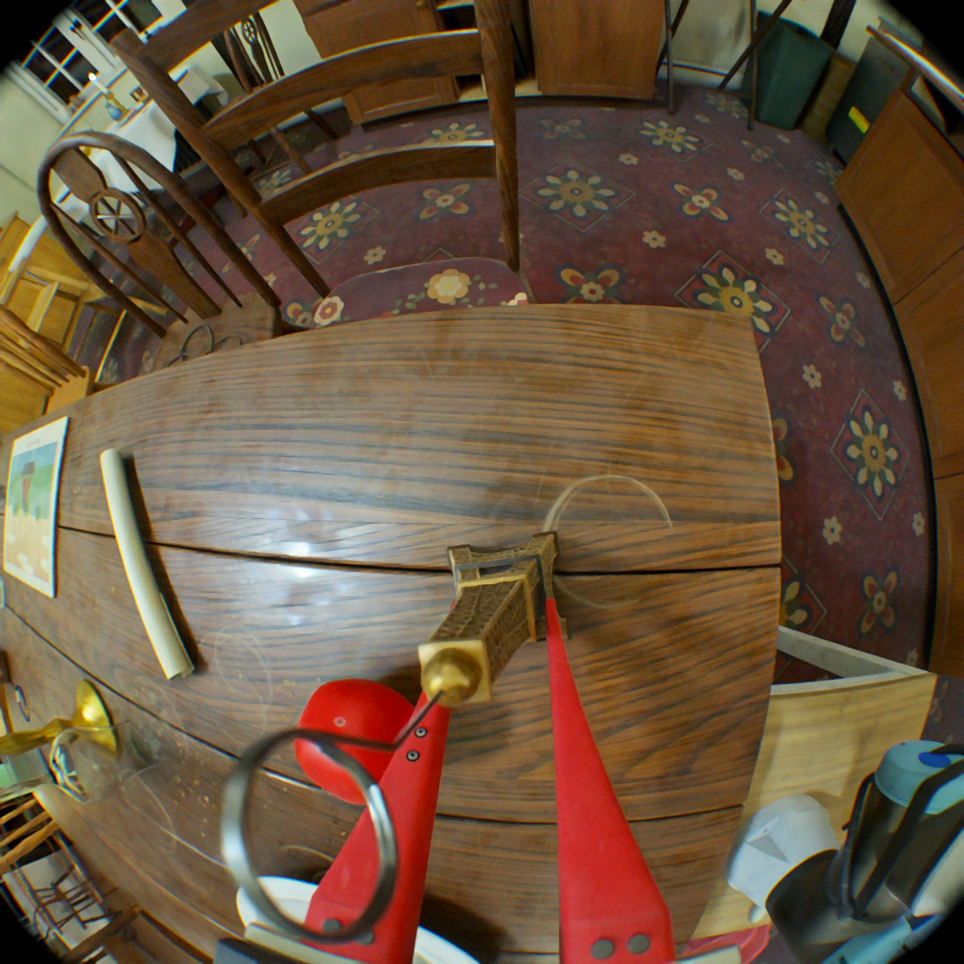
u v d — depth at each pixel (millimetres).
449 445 203
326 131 1238
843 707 237
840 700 239
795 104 792
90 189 268
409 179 388
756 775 245
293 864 179
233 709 202
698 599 172
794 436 838
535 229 1041
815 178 915
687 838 148
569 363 199
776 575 166
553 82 980
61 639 248
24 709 264
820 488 806
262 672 202
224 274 1250
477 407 203
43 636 258
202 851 189
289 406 223
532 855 161
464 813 172
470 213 1087
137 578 205
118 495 222
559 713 94
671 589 175
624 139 1059
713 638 167
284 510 213
